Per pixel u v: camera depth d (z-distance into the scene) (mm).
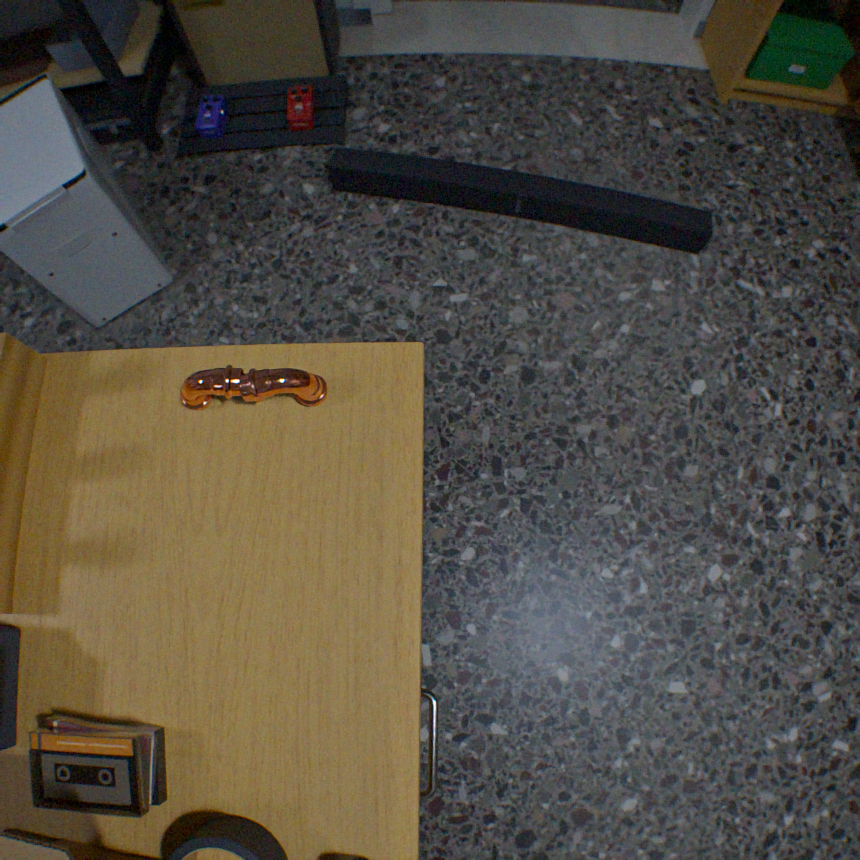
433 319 1381
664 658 1172
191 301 1421
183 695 477
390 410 533
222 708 473
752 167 1474
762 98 1518
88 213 1077
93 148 1218
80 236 1116
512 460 1291
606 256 1410
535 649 1190
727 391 1312
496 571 1234
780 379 1315
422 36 1630
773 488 1251
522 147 1503
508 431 1308
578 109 1536
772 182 1460
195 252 1458
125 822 448
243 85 1532
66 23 1365
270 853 416
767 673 1150
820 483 1248
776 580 1200
